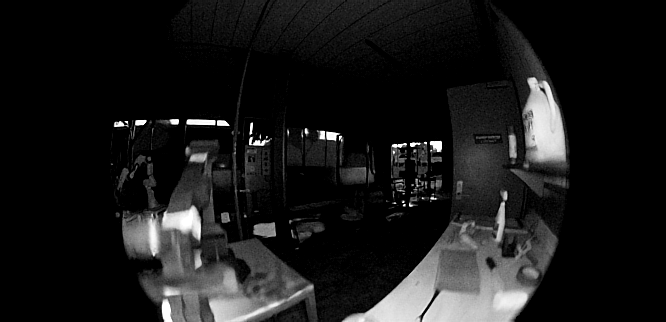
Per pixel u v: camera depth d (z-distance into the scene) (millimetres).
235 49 1666
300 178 7744
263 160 2166
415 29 1817
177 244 112
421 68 2989
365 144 9698
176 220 145
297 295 367
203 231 366
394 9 1472
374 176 11564
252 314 258
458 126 1283
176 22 857
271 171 2311
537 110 209
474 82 2970
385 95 4769
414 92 4325
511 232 552
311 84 2614
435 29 1689
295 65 2369
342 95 4893
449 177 8100
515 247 350
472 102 1139
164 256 89
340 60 2978
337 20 1806
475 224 765
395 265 1781
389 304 341
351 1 1404
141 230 56
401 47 2377
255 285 374
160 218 2355
